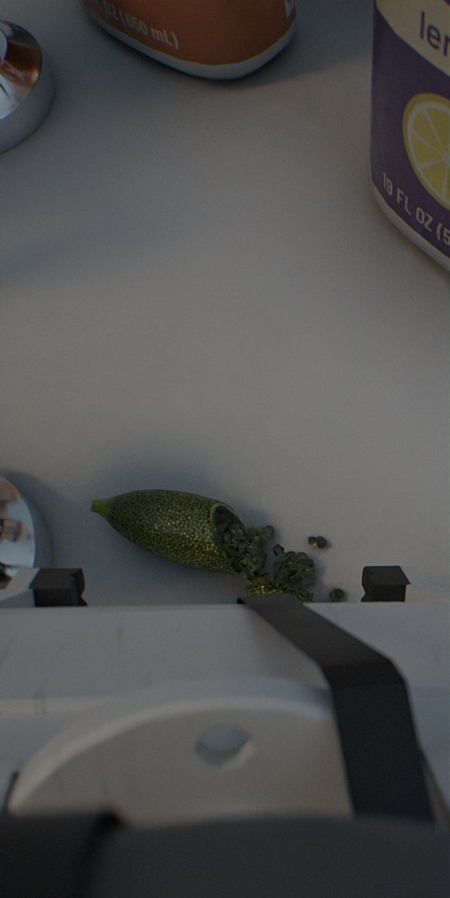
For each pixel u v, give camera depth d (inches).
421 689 4.84
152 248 9.48
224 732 4.28
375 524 9.16
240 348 9.37
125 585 8.79
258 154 9.84
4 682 4.32
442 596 7.11
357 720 3.53
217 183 9.71
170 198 9.62
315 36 10.25
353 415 9.35
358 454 9.28
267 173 9.80
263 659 4.92
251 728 3.47
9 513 8.16
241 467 9.13
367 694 3.59
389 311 9.62
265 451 9.19
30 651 4.68
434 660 5.16
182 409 9.18
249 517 9.04
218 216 9.63
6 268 9.28
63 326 9.22
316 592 8.98
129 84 9.87
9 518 8.14
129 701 3.42
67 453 8.97
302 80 10.10
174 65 9.58
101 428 9.05
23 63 9.08
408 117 7.63
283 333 9.45
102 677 4.50
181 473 9.05
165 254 9.49
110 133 9.71
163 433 9.11
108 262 9.40
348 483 9.21
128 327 9.29
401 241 9.80
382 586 7.36
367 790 3.45
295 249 9.65
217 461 9.12
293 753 3.59
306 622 4.81
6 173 9.49
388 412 9.40
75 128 9.69
